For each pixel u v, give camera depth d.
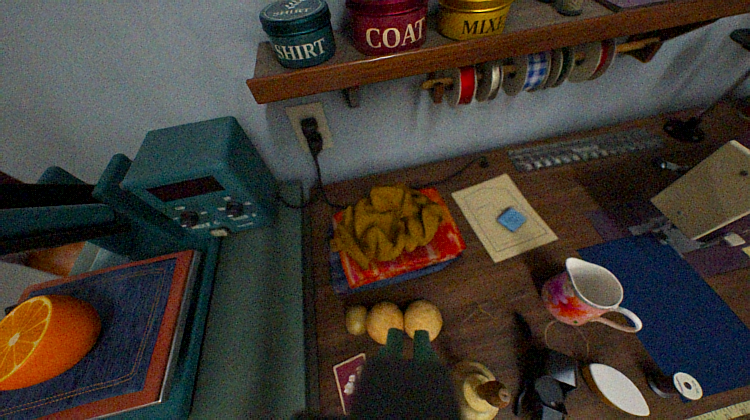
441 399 0.068
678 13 0.351
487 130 0.650
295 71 0.307
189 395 0.364
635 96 0.666
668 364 0.396
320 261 0.535
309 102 0.487
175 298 0.368
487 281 0.488
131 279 0.388
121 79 0.392
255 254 0.510
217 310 0.452
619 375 0.370
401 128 0.585
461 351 0.426
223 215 0.390
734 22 0.548
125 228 0.309
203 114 0.462
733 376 0.382
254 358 0.405
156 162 0.325
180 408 0.346
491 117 0.618
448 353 0.425
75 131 0.439
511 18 0.376
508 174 0.632
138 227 0.513
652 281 0.466
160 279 0.384
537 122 0.666
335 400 0.400
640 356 0.405
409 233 0.436
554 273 0.488
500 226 0.551
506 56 0.348
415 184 0.635
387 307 0.417
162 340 0.337
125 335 0.342
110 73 0.383
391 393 0.070
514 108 0.610
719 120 0.687
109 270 0.401
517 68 0.432
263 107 0.476
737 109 0.706
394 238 0.447
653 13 0.343
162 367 0.320
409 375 0.078
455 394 0.070
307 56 0.322
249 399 0.375
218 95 0.442
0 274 0.549
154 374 0.315
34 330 0.281
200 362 0.407
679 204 0.408
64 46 0.348
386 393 0.069
